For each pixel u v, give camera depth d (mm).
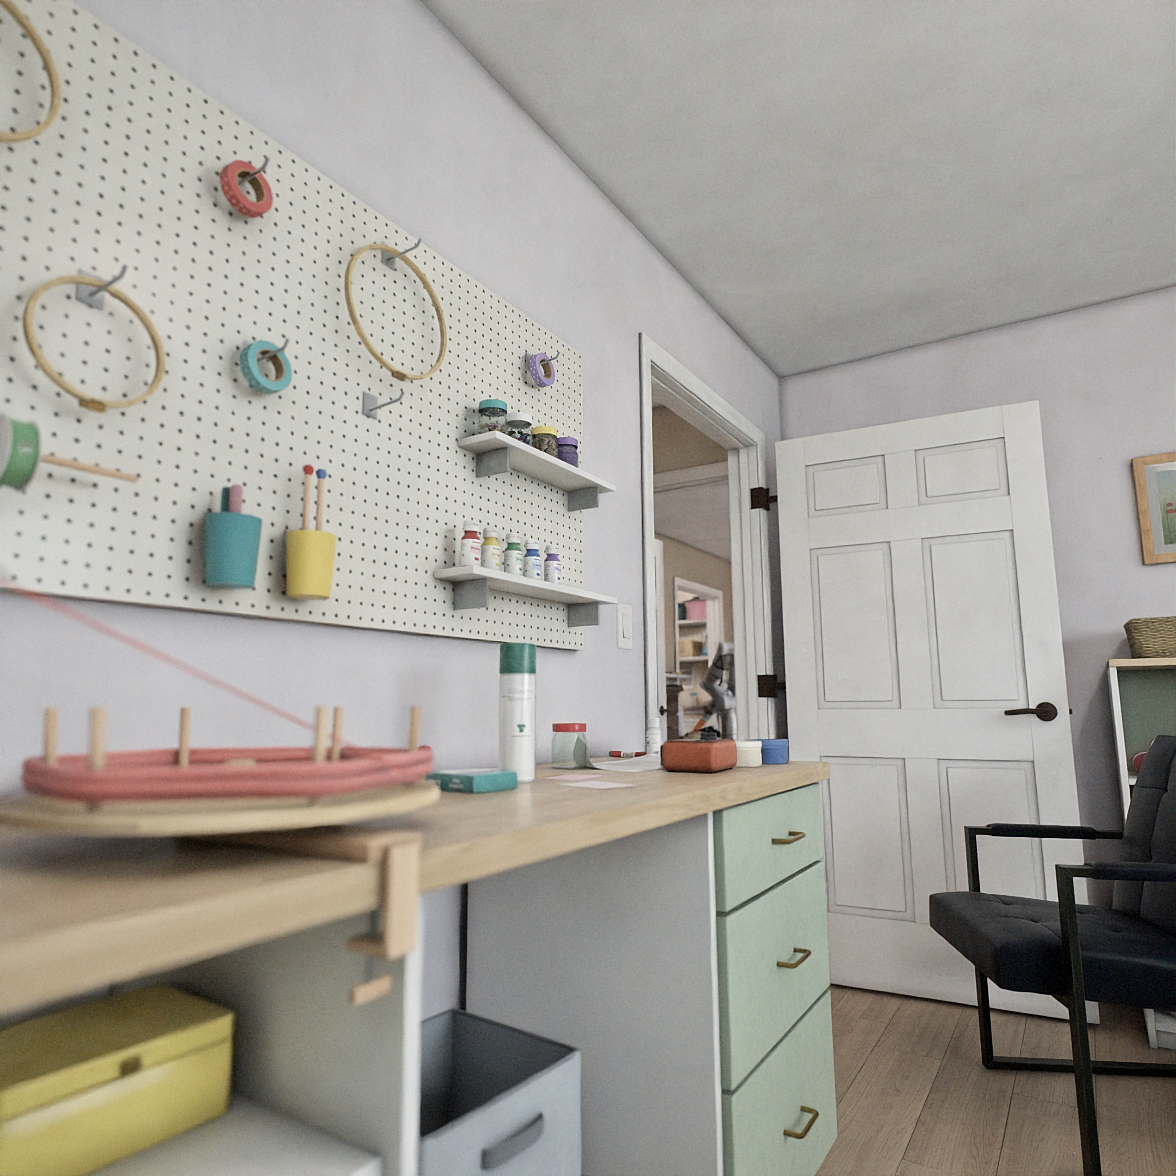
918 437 2869
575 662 1904
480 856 737
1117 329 2829
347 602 1293
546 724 1780
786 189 2226
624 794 1109
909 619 2800
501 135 1833
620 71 1810
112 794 598
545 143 1996
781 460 3096
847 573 2924
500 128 1832
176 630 1071
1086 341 2878
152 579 1023
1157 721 2603
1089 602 2770
